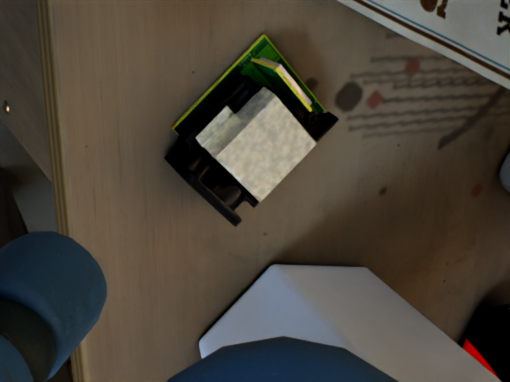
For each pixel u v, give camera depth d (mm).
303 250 304
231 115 250
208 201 248
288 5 256
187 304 287
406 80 294
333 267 310
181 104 252
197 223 274
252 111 246
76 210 249
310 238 303
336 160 293
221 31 248
